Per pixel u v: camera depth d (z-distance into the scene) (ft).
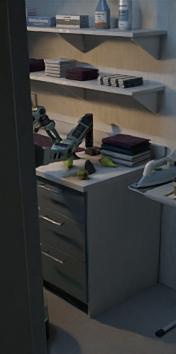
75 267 9.700
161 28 9.223
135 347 9.095
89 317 9.937
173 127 9.661
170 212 10.330
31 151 1.742
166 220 10.474
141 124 10.231
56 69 10.620
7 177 1.711
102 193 9.146
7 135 1.663
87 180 9.003
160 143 10.008
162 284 11.040
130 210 9.800
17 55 1.599
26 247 1.851
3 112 1.628
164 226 10.563
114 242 9.756
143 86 9.523
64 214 9.475
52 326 9.708
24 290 1.909
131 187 9.626
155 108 9.752
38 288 1.950
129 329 9.584
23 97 1.658
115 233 9.700
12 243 1.806
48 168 9.657
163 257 10.841
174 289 10.847
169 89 9.478
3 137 1.655
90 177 9.148
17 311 1.916
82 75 10.114
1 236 1.765
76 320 9.874
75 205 9.153
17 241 1.819
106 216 9.392
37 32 11.773
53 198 9.588
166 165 9.327
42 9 11.424
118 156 9.725
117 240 9.798
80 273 9.635
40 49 11.867
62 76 10.647
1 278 1.819
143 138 9.932
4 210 1.742
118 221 9.658
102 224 9.382
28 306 1.947
